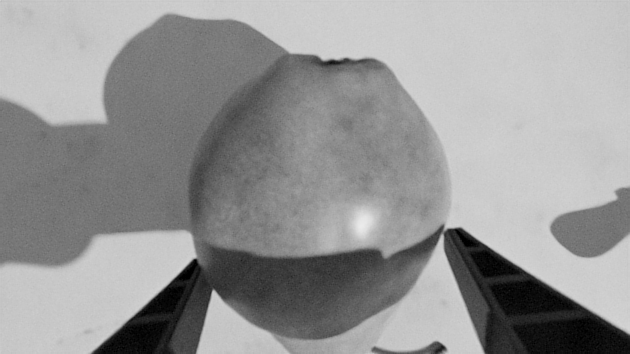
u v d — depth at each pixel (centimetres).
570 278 13.7
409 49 14.7
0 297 15.7
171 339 9.5
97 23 16.0
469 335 13.9
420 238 9.7
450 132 14.4
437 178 9.8
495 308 8.9
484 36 14.5
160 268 15.2
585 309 8.6
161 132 15.5
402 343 14.1
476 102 14.4
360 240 8.8
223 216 8.8
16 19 16.4
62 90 16.0
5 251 15.8
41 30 16.2
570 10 14.3
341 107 9.0
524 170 14.1
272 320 9.9
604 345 8.3
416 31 14.7
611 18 14.1
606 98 14.0
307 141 8.7
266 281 9.0
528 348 8.8
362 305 10.1
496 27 14.5
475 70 14.5
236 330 14.7
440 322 14.1
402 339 14.2
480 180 14.2
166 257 15.2
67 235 15.6
